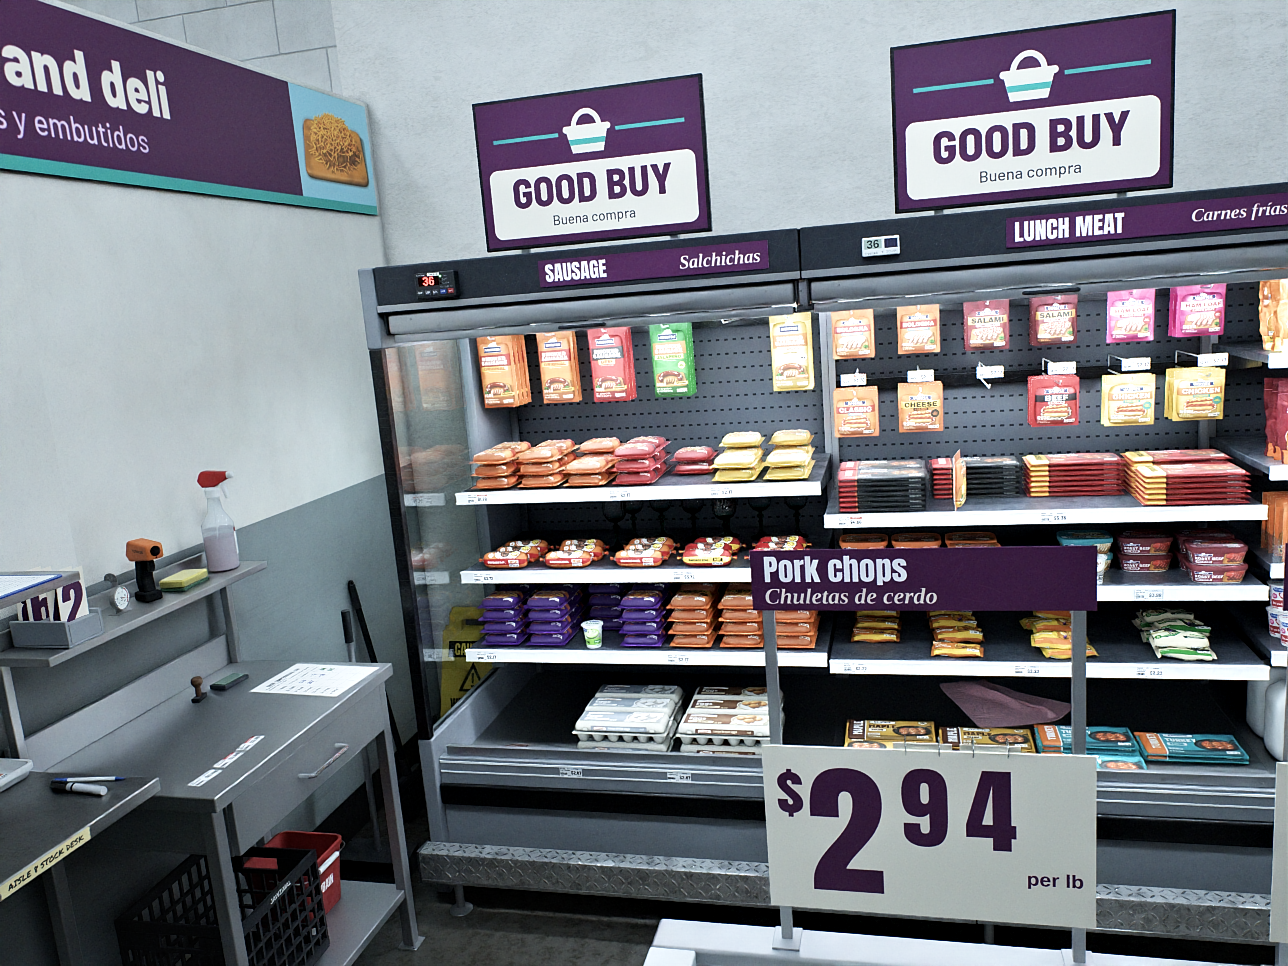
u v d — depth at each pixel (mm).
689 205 2691
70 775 2063
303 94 3352
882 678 3597
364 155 3729
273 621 3122
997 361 3310
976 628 3066
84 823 1852
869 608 1325
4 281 2216
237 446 2979
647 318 2655
